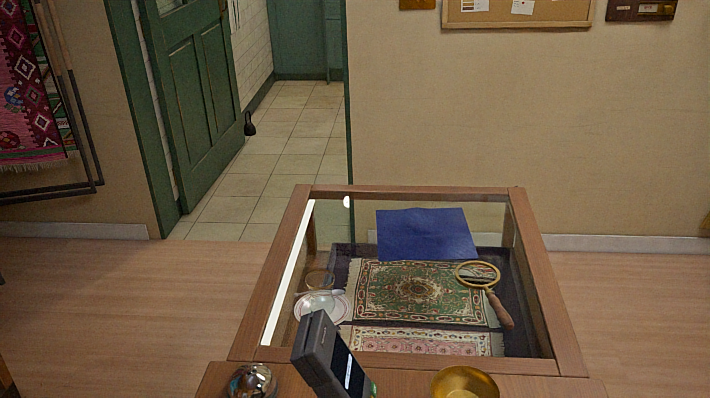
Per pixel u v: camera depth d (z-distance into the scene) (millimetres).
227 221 3169
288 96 4971
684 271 2641
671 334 2288
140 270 2792
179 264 2825
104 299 2604
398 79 2472
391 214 1445
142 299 2595
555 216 2735
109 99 2651
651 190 2619
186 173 3167
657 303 2454
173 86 2997
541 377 963
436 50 2394
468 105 2500
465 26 2314
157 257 2885
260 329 1089
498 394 887
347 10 2347
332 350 720
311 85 5216
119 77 2591
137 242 3012
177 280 2711
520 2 2254
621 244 2761
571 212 2716
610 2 2221
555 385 947
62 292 2660
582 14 2256
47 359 2284
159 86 2860
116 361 2261
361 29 2380
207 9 3350
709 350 2206
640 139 2503
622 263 2710
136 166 2819
